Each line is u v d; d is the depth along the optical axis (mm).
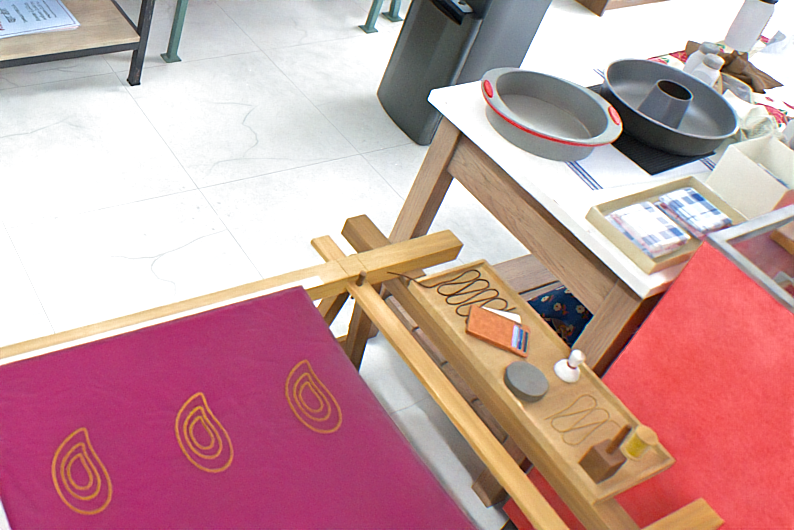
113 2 3153
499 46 2756
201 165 2775
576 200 1629
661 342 1452
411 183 2806
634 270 1492
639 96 1936
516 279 2253
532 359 1549
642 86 1947
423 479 1312
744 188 1635
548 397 1485
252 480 1284
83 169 2704
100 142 2815
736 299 1322
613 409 1475
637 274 1485
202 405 1377
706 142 1721
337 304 1841
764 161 1714
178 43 3189
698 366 1393
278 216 2623
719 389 1363
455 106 1837
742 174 1636
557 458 1385
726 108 1816
